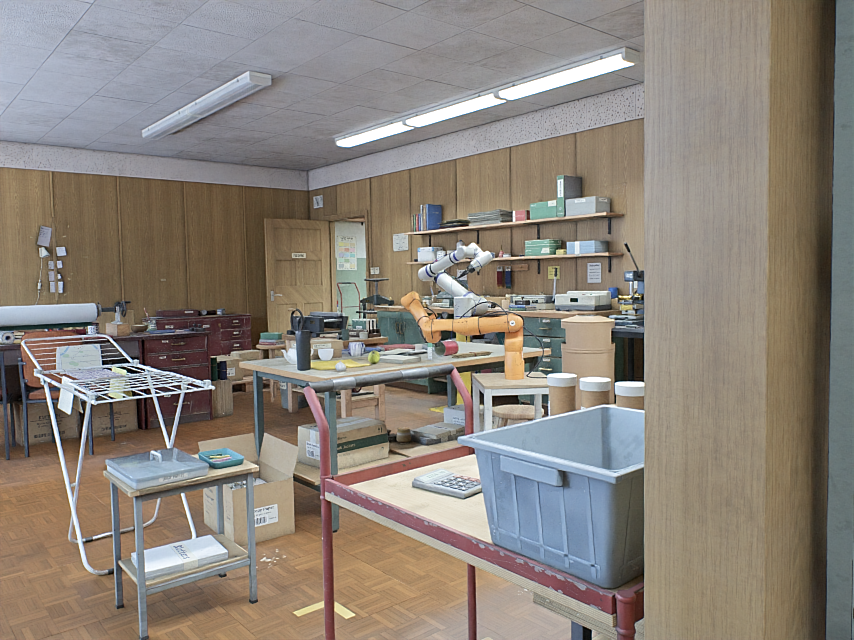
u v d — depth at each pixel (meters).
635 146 5.813
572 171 6.333
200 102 5.932
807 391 0.802
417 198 8.087
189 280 8.901
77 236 8.026
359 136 7.359
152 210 8.569
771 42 0.683
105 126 6.932
